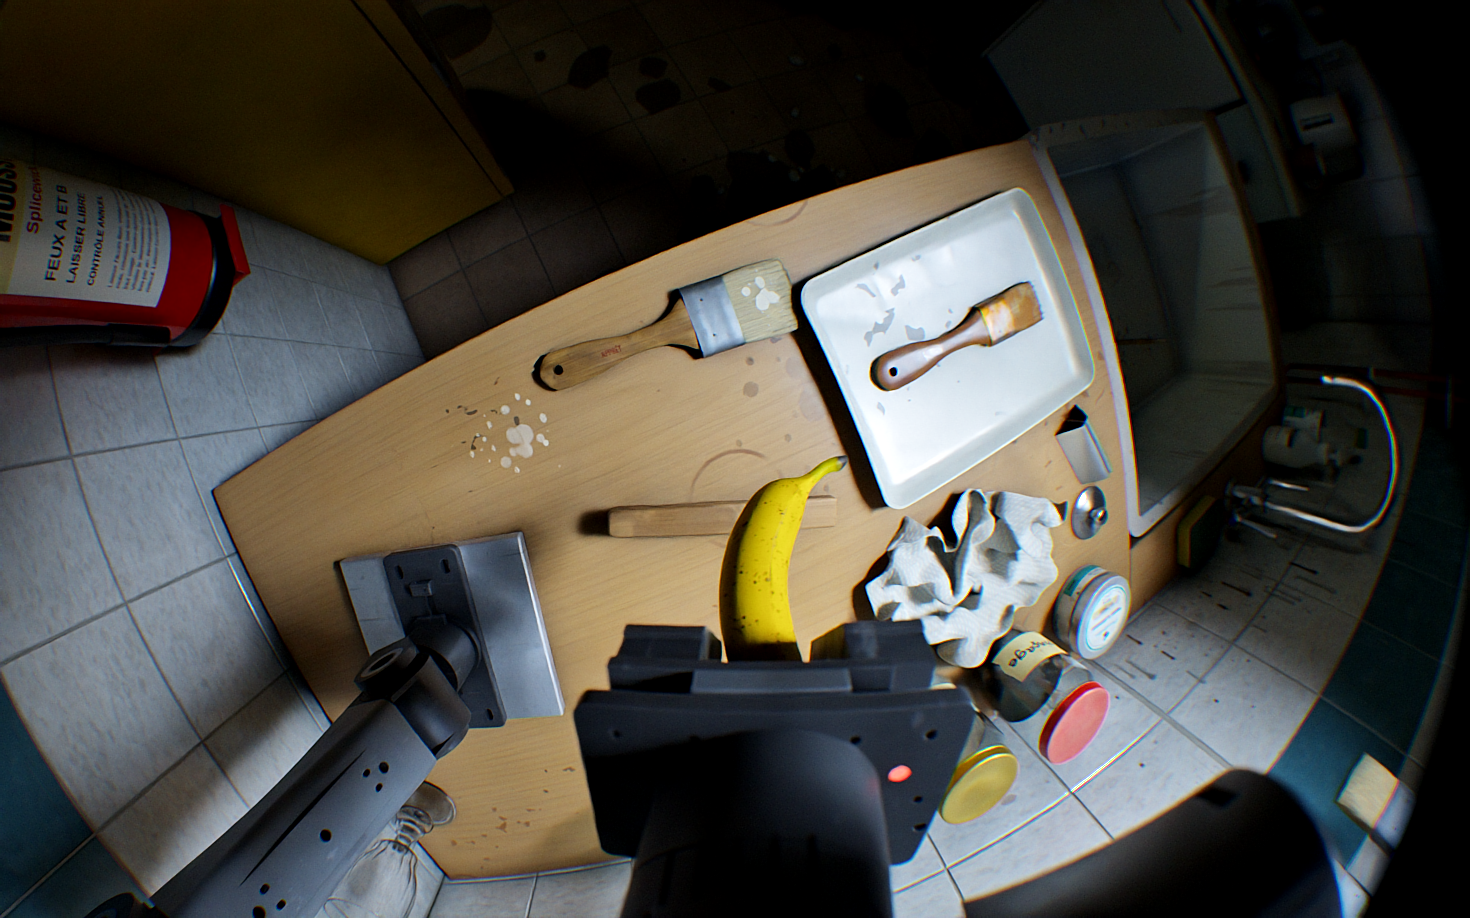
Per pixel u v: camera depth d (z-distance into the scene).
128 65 0.305
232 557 0.497
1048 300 0.339
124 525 0.368
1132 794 0.206
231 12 0.331
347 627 0.484
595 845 0.498
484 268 1.285
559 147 1.204
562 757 0.478
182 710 0.353
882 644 0.120
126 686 0.306
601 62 1.143
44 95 0.249
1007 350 0.356
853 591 0.414
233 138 0.540
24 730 0.196
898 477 0.390
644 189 1.200
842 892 0.062
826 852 0.070
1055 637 0.391
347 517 0.462
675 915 0.067
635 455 0.419
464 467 0.439
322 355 0.845
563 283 1.268
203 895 0.134
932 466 0.383
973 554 0.391
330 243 1.013
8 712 0.189
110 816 0.229
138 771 0.277
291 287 0.807
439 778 0.505
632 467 0.421
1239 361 0.337
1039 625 0.392
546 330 0.411
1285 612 0.156
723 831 0.081
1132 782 0.215
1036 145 0.313
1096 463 0.334
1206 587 0.293
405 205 1.013
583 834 0.496
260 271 0.724
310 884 0.180
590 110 1.175
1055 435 0.361
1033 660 0.327
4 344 0.203
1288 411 0.239
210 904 0.133
